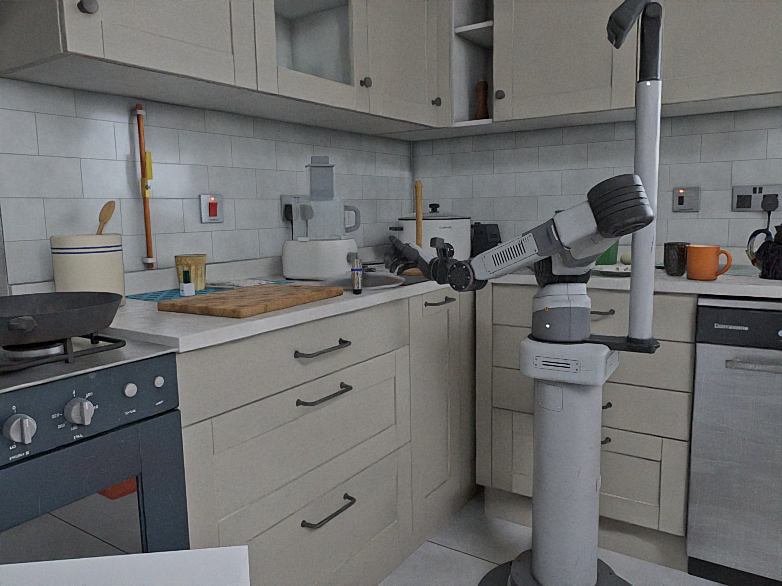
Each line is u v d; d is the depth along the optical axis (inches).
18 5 48.65
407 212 110.72
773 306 61.57
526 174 99.11
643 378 70.21
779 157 79.62
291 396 52.97
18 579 26.72
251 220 79.07
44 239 57.37
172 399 41.91
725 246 84.36
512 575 63.93
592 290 72.27
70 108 58.70
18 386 33.14
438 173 108.17
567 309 57.77
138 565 27.60
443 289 75.04
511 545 79.56
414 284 68.61
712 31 71.49
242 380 48.07
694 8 72.23
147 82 56.76
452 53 91.00
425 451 74.17
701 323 65.27
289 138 84.07
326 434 57.80
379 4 78.35
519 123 89.67
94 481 37.32
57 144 57.87
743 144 81.70
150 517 40.80
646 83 53.16
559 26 81.24
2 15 50.23
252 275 79.14
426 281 71.23
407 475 70.36
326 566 58.99
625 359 71.09
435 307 73.61
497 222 102.99
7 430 32.58
